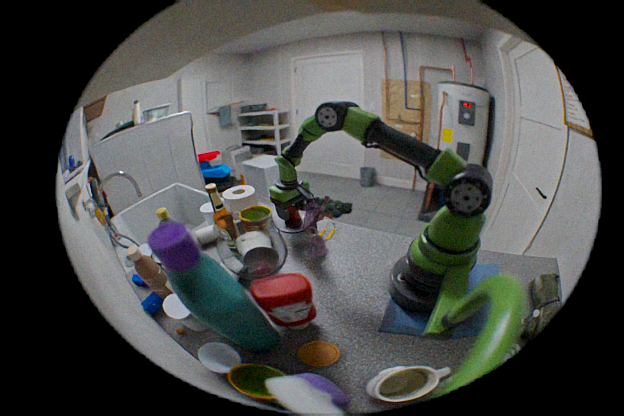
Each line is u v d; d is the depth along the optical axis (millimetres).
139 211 863
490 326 55
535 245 548
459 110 1520
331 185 2948
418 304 326
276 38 2076
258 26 138
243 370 167
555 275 233
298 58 2485
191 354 193
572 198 324
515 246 865
